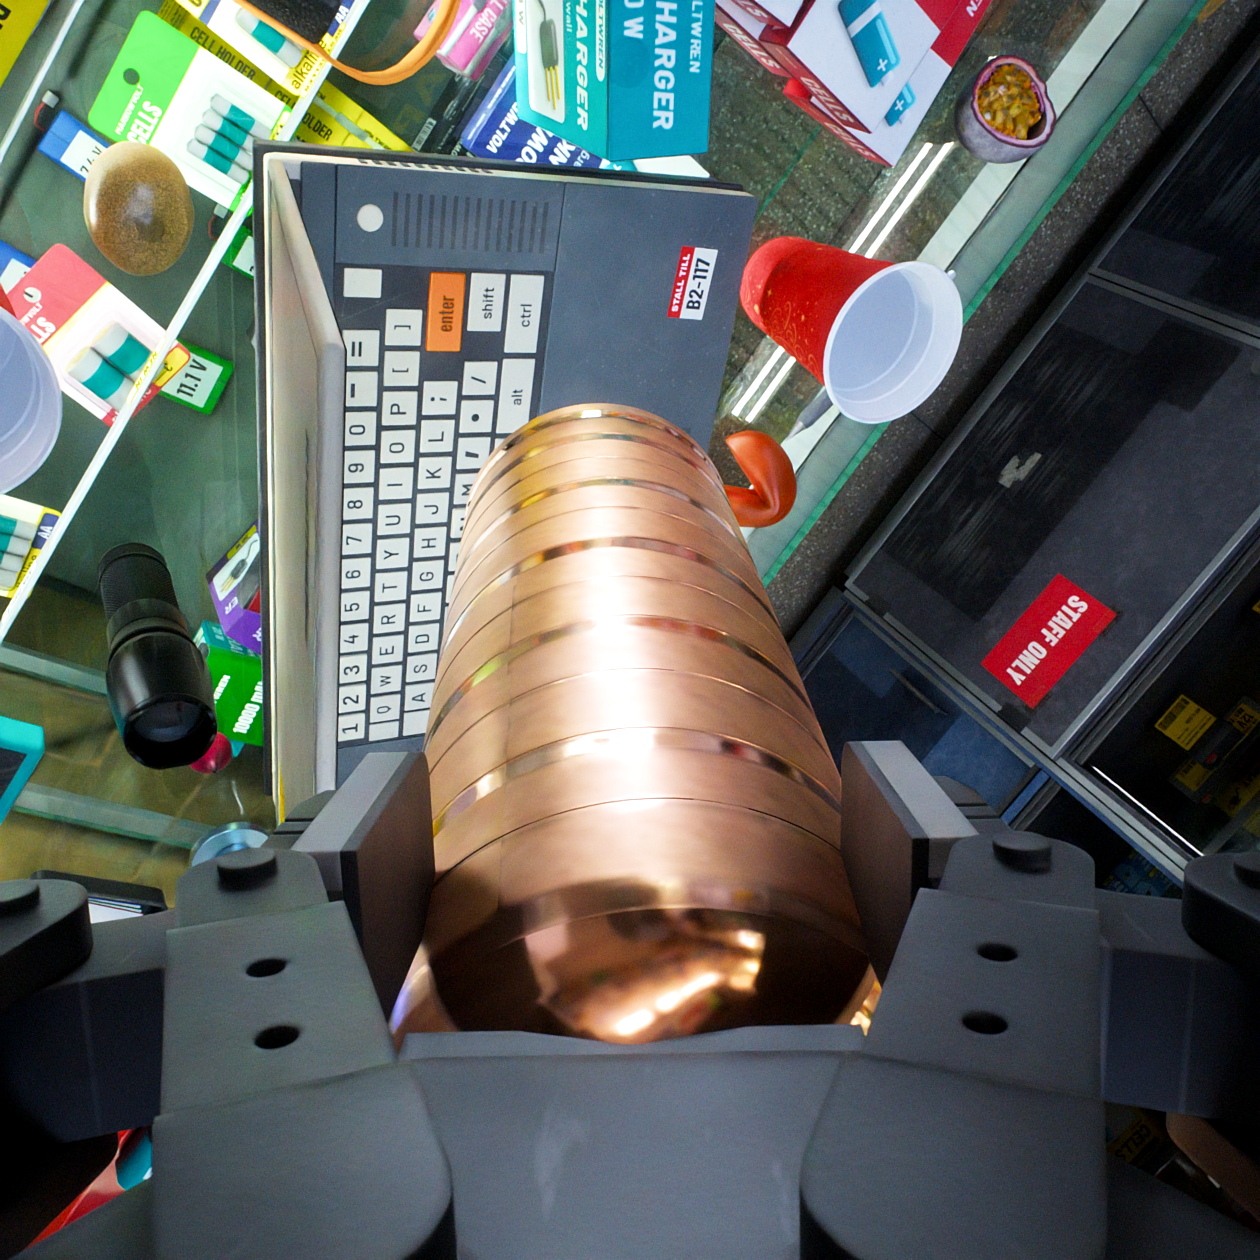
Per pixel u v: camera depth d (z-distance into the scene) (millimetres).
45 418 400
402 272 484
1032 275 1906
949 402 1978
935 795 119
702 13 427
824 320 536
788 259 579
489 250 494
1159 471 1645
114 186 420
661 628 182
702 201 526
